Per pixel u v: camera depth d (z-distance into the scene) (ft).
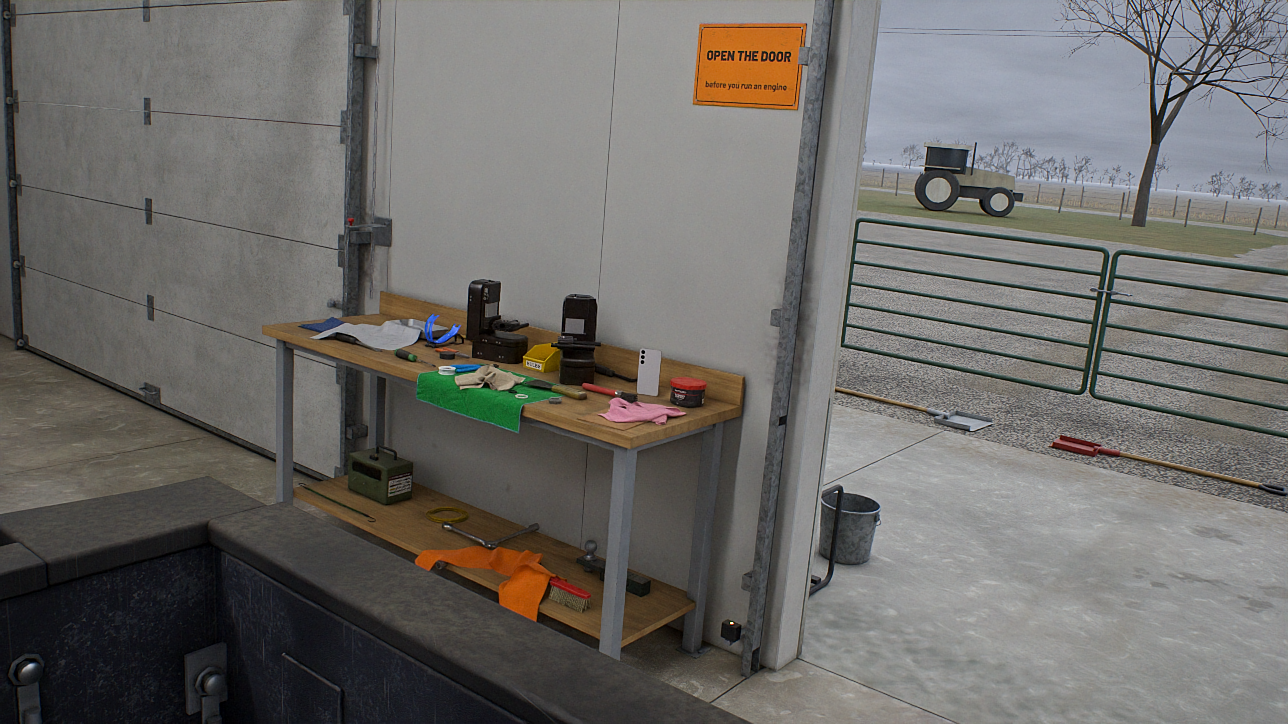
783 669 11.427
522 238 12.928
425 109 13.763
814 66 9.794
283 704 2.413
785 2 10.255
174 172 17.726
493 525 13.213
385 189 14.485
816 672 11.416
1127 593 14.266
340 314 15.197
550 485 13.155
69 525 2.447
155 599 2.516
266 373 16.649
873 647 12.111
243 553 2.453
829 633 12.386
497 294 12.333
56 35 20.008
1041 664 11.991
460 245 13.656
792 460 10.865
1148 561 15.547
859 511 15.097
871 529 14.498
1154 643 12.754
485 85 13.008
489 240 13.302
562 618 10.890
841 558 14.533
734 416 11.025
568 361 11.341
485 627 2.124
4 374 20.722
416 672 2.092
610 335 12.221
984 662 11.941
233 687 2.582
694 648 11.596
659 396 11.221
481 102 13.089
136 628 2.490
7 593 2.187
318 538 2.502
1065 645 12.528
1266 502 19.002
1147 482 19.703
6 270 23.416
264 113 15.807
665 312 11.671
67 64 19.844
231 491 2.762
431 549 12.299
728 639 11.157
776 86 10.426
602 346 12.178
